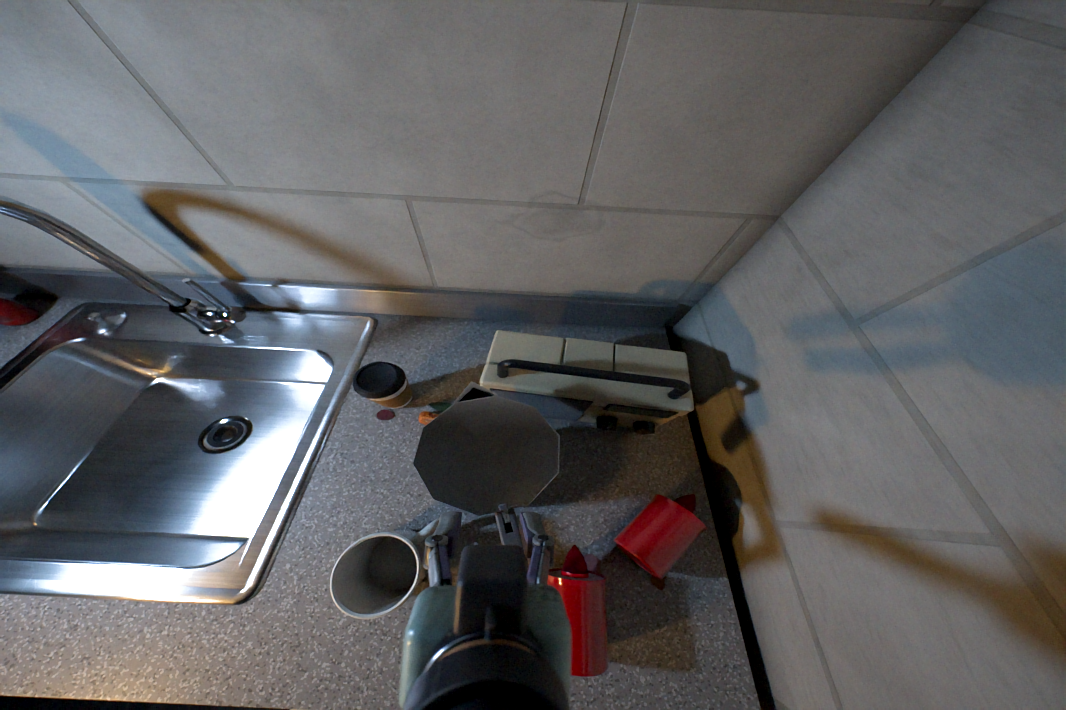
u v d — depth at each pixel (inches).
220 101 12.43
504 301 23.11
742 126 12.40
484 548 5.16
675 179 14.50
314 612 14.79
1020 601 7.59
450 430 12.43
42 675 13.33
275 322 24.53
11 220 18.68
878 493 10.69
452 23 10.10
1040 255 7.77
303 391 28.17
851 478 11.57
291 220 17.72
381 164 14.49
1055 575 7.15
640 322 24.86
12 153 14.82
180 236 19.24
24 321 23.50
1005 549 7.89
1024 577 7.57
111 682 13.28
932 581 9.16
